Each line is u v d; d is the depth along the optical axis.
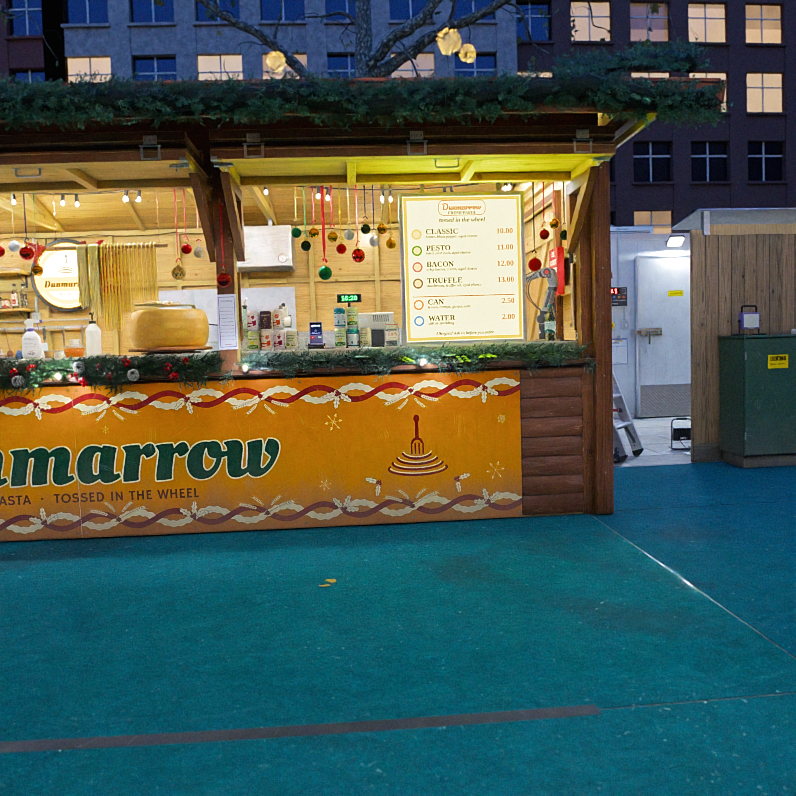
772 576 2.752
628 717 1.762
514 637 2.278
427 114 2.777
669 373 8.391
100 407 3.633
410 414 3.749
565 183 4.323
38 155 3.007
